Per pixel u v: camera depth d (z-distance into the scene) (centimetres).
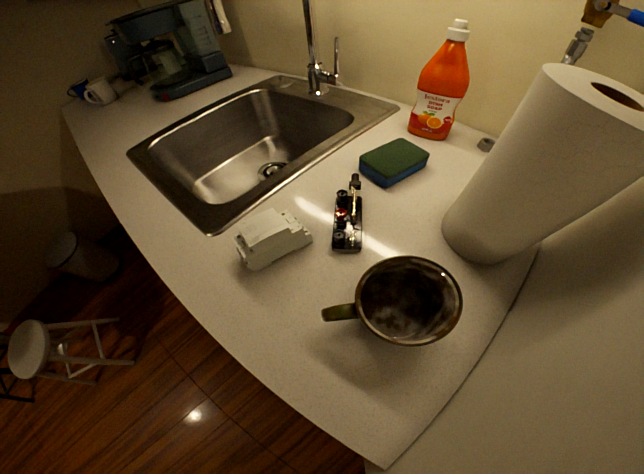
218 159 61.8
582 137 10.3
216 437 76.8
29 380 81.2
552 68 11.5
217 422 80.8
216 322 24.8
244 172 61.4
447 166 37.1
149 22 37.7
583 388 9.0
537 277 23.9
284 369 22.0
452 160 37.9
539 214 16.4
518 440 9.6
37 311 106.4
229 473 67.6
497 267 27.2
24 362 54.1
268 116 63.2
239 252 26.8
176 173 53.1
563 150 11.8
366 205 33.1
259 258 25.9
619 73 19.9
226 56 70.0
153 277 120.8
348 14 37.1
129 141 47.1
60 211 99.1
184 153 53.0
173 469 66.3
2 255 80.1
